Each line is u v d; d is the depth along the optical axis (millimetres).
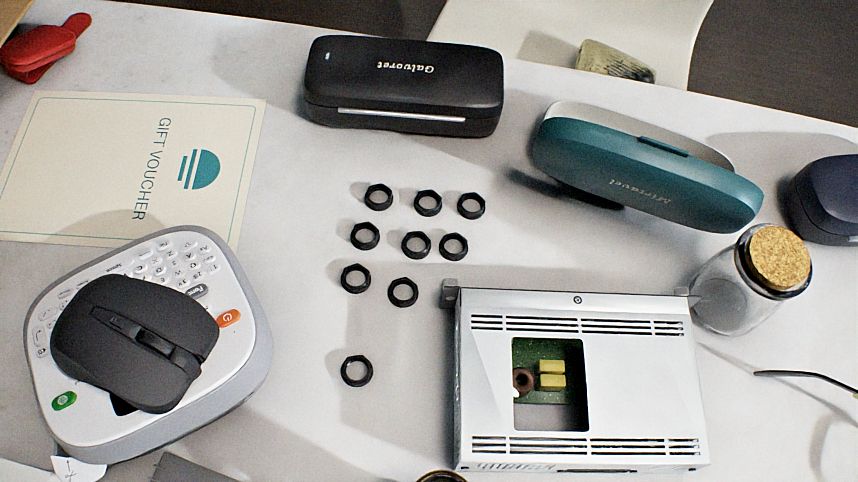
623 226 505
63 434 359
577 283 481
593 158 432
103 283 374
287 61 561
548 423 432
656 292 482
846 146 557
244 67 556
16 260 464
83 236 476
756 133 556
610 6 982
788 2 1743
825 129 564
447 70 508
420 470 416
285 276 471
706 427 399
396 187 510
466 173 519
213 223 487
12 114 523
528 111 550
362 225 487
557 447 425
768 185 532
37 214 482
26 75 525
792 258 401
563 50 988
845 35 1702
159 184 499
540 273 483
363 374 442
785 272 397
